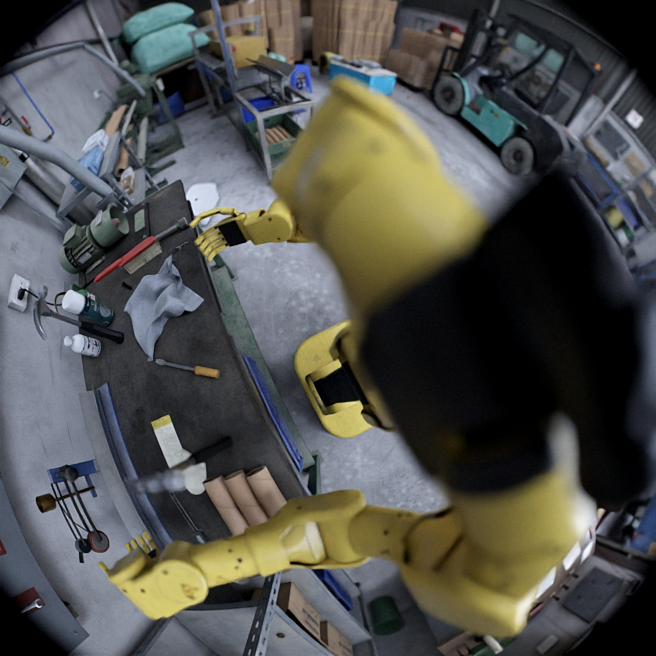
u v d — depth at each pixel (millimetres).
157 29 868
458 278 78
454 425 84
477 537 82
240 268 1575
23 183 332
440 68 1850
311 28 2325
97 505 393
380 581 997
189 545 233
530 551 53
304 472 1074
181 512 446
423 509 1158
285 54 2258
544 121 1126
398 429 132
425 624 666
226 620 302
